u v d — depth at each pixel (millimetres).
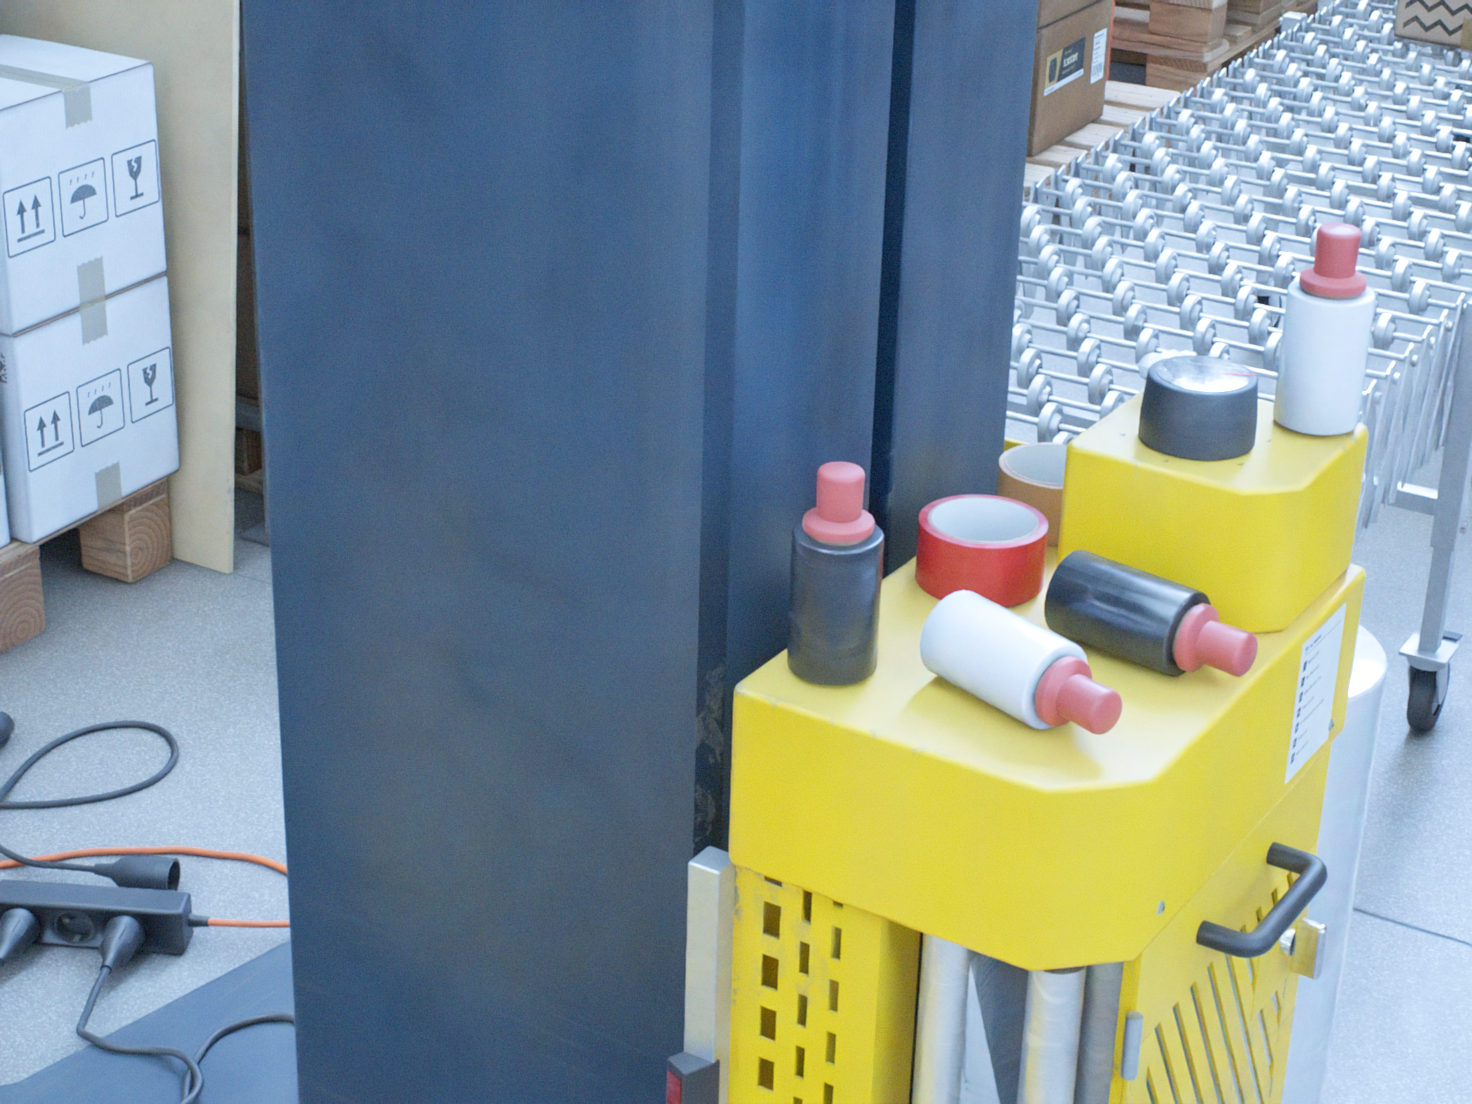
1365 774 2237
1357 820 2253
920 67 1904
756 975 1923
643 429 1901
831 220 1849
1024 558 1938
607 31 1798
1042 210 3529
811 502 1930
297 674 2186
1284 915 1927
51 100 3360
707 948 1908
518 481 1982
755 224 1817
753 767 1842
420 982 2237
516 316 1928
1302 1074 2335
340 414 2056
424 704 2118
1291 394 1946
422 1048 2265
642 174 1824
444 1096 2272
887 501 2041
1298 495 1877
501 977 2181
